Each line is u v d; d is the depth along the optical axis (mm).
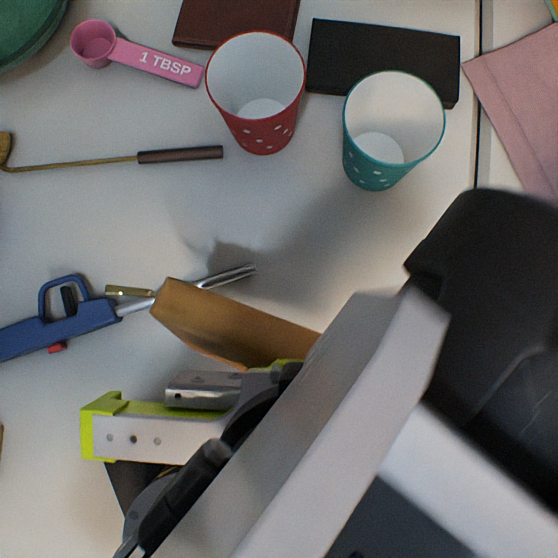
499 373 67
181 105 413
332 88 394
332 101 406
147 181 407
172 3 425
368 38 397
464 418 67
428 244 89
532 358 68
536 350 65
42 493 384
